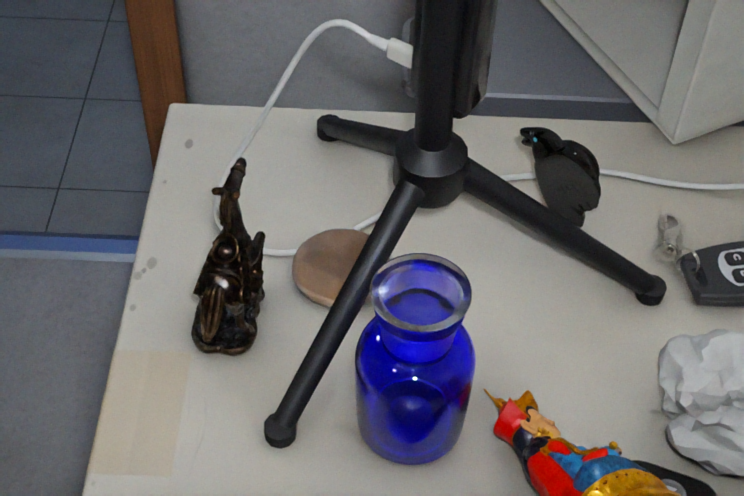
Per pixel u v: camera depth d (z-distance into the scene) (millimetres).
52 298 1579
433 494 568
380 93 1307
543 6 827
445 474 575
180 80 1287
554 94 765
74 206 1693
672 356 566
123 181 1728
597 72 780
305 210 690
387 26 1235
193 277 654
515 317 641
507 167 719
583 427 595
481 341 630
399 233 579
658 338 634
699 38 676
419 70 540
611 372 618
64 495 1384
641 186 711
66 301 1577
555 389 610
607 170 714
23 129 1797
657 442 590
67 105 1835
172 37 1242
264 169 712
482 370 617
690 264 658
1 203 1693
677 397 552
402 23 1231
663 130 740
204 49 1267
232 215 570
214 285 577
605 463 503
